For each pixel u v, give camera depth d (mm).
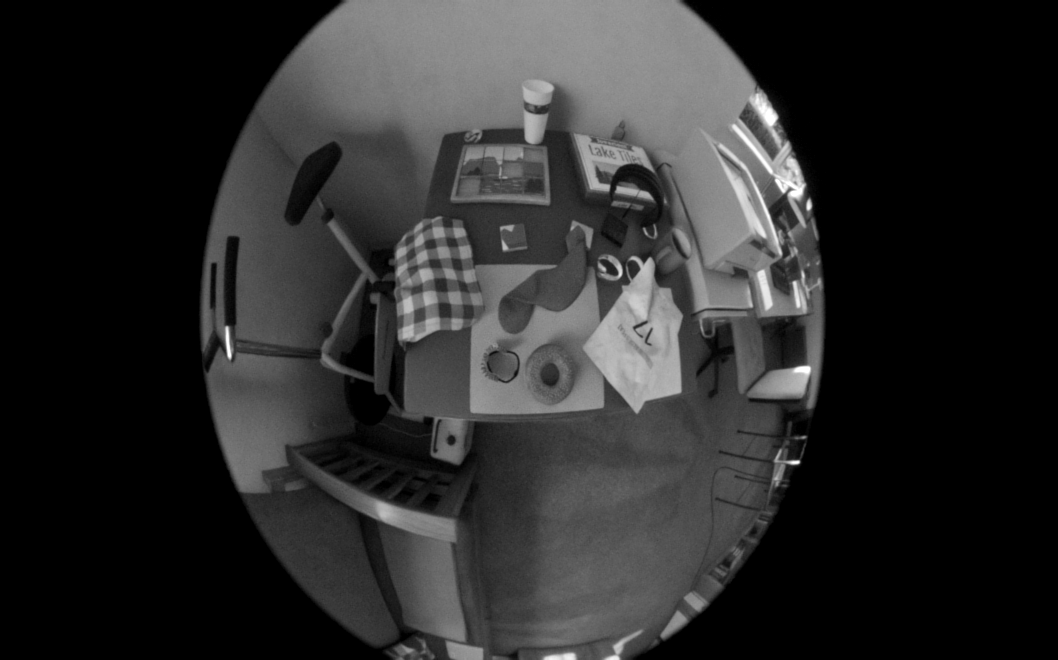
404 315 366
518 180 501
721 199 334
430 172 773
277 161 352
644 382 395
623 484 942
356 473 578
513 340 423
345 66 254
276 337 494
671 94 364
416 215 1020
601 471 969
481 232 481
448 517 440
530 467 986
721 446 930
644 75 348
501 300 429
